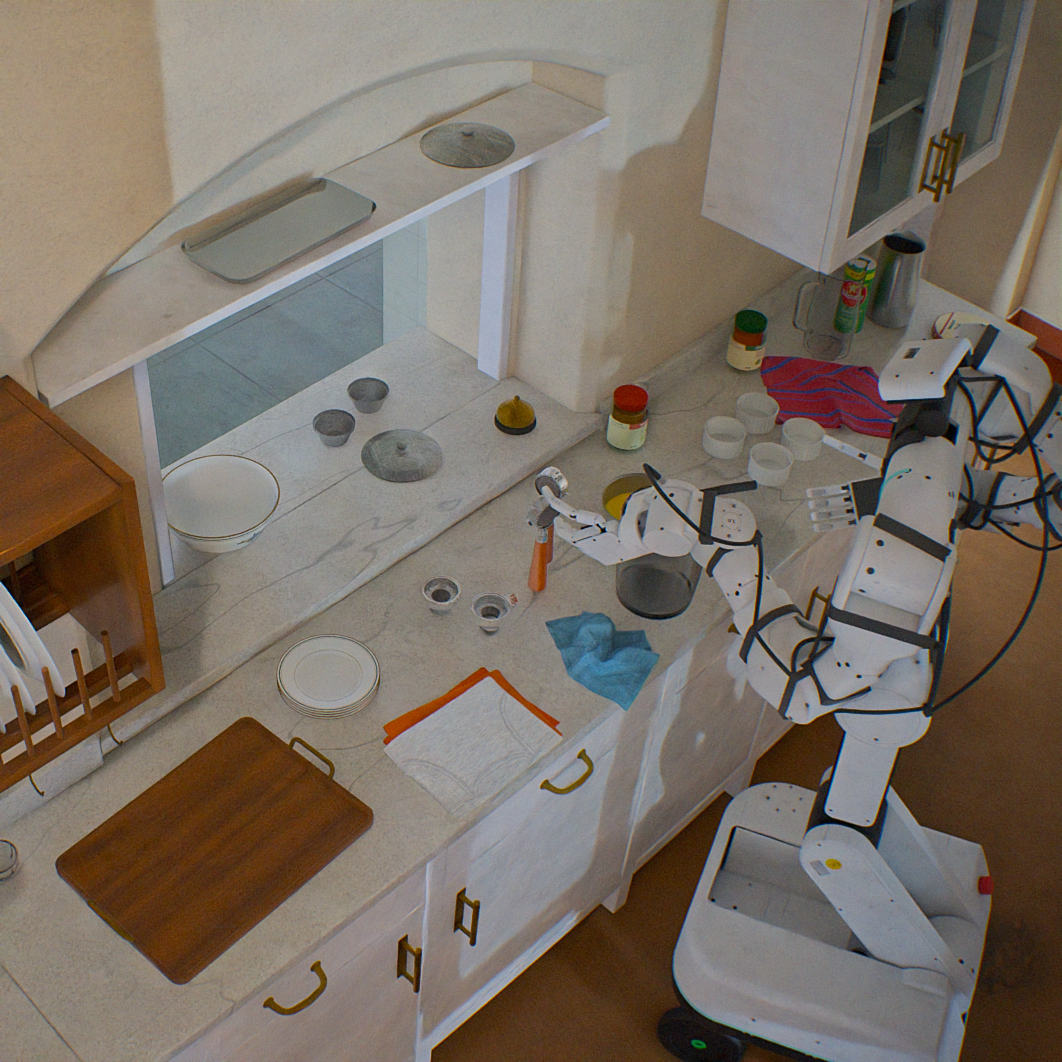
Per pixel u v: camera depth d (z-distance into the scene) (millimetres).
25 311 1803
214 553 2651
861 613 1862
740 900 2854
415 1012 2599
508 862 2512
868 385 3002
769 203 2646
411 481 2769
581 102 2492
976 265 4514
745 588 2121
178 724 2418
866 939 2535
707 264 2916
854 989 2508
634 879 3160
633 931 3060
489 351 2964
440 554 2690
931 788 3279
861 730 2209
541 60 2272
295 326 4818
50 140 1695
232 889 2162
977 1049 2764
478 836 2352
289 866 2188
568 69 2478
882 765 2306
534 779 2387
